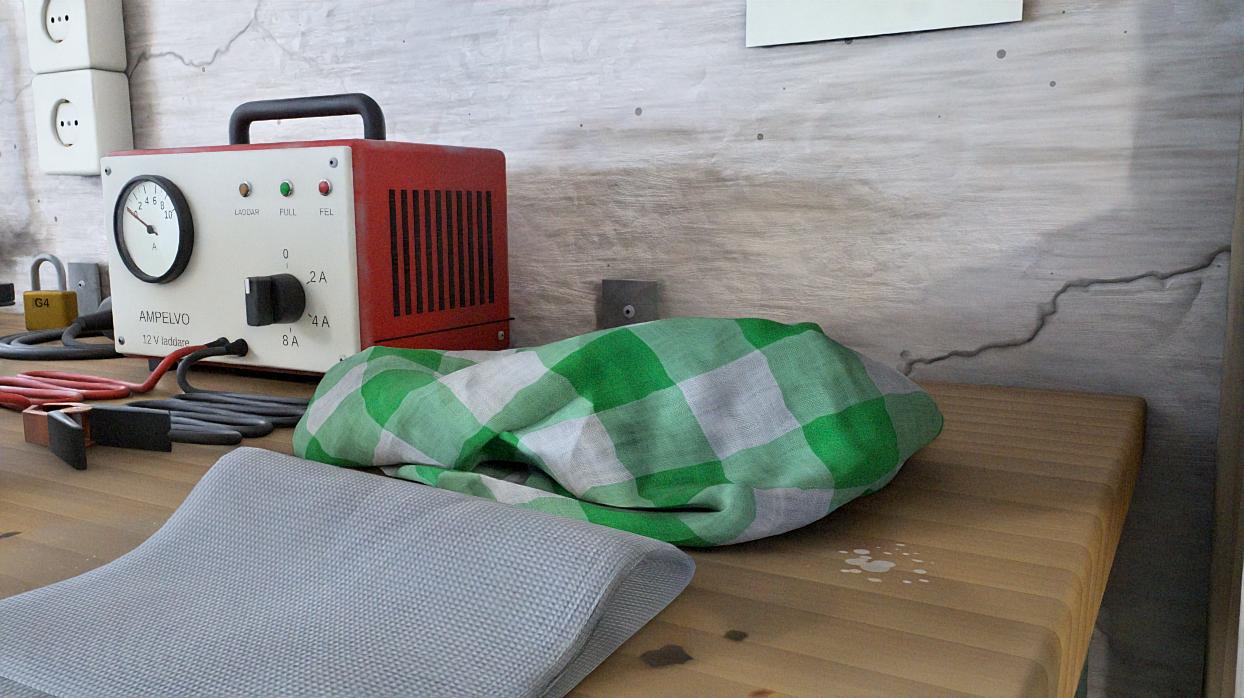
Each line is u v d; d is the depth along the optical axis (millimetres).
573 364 324
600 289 664
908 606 245
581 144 656
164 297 580
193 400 512
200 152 557
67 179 925
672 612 242
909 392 321
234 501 277
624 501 300
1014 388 530
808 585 259
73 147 860
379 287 519
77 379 575
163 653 211
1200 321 497
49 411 436
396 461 355
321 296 519
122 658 209
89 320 714
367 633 219
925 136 551
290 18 770
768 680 208
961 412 470
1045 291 531
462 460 333
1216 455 492
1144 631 526
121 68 860
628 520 284
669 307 639
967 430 433
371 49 733
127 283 595
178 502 339
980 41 530
